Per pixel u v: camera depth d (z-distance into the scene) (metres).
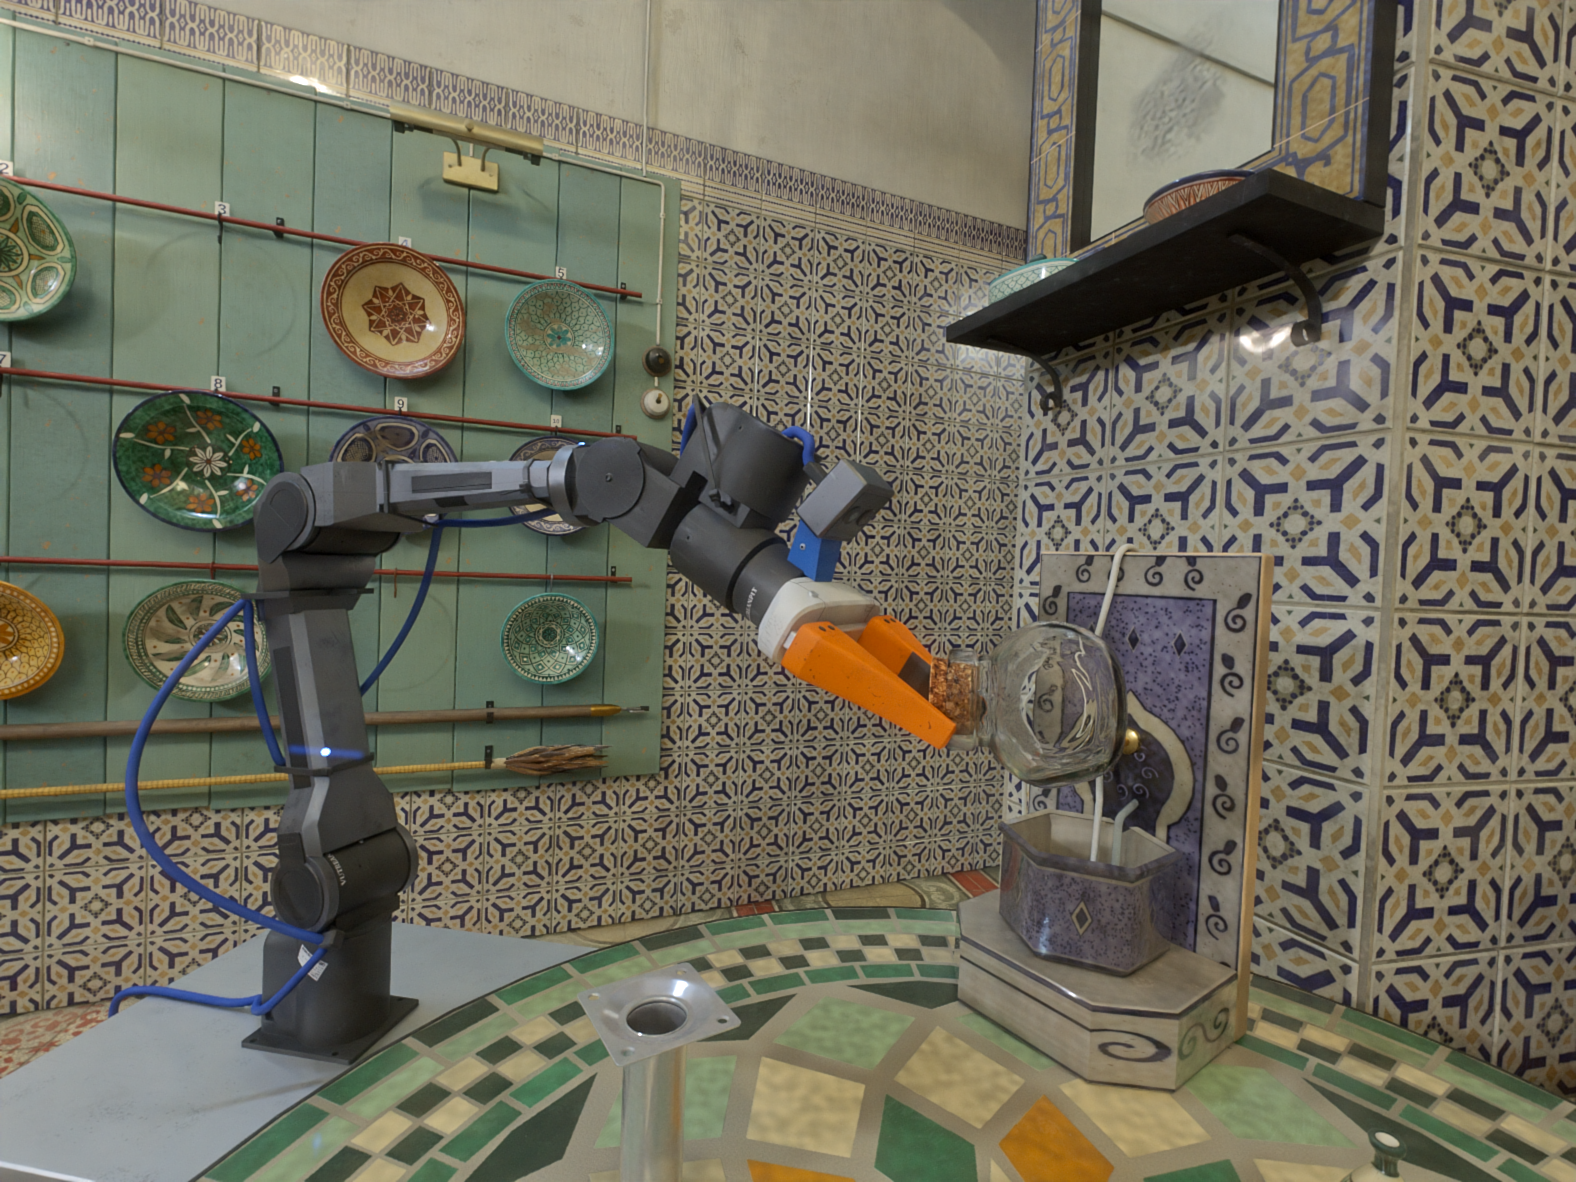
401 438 1.477
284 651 0.563
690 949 0.587
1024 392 1.026
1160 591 0.540
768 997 0.526
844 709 1.984
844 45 1.912
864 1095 0.432
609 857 1.750
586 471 0.464
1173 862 0.497
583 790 1.720
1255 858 0.500
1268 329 0.704
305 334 1.453
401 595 1.537
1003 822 0.549
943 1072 0.454
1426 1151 0.406
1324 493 0.654
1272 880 0.686
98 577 1.343
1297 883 0.665
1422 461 0.609
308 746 0.555
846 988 0.542
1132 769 0.555
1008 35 2.112
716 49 1.780
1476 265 0.617
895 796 2.057
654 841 1.791
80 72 1.305
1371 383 0.621
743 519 0.433
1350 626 0.632
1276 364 0.696
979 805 2.174
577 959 0.566
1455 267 0.611
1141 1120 0.421
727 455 0.431
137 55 1.330
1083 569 0.590
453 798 1.611
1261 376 0.709
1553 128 0.632
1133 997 0.455
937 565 2.082
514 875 1.667
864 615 0.447
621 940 1.690
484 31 1.581
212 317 1.393
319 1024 0.547
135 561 1.343
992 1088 0.442
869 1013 0.512
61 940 1.359
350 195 1.473
